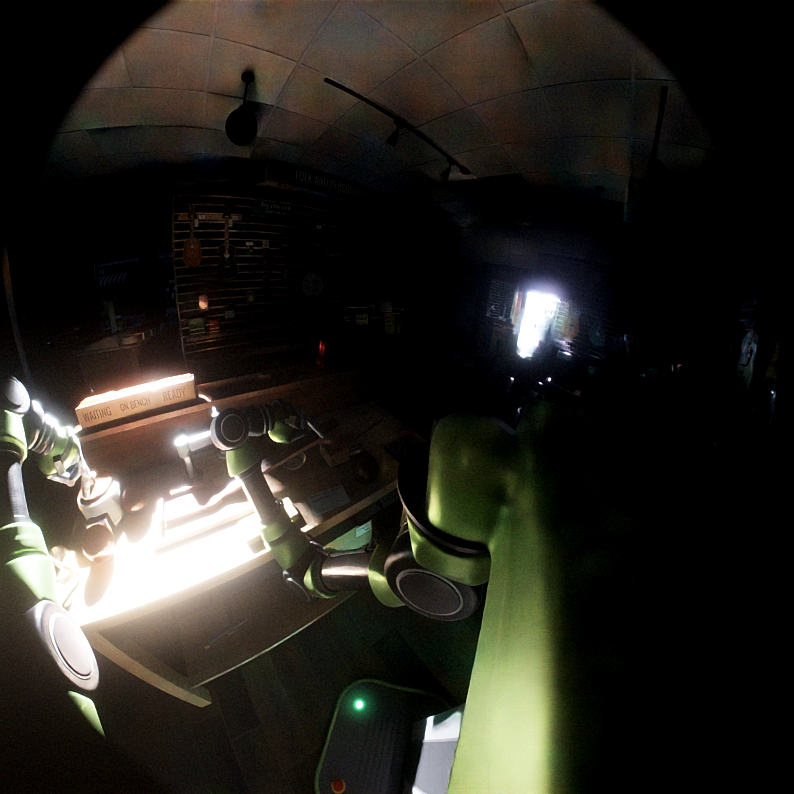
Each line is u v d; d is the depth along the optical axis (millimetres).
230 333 2086
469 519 161
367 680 657
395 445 936
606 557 72
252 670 738
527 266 3910
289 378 940
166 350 1734
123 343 1220
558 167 1638
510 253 4108
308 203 2243
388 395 3566
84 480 258
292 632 796
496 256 4355
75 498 1047
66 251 2770
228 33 557
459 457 176
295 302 2587
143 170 1645
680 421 1506
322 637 950
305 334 2815
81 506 328
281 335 2610
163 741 329
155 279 4972
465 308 5212
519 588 92
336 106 1428
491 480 164
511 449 181
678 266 1859
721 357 819
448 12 545
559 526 92
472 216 3954
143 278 4706
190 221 1507
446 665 869
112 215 2455
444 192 3129
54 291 2807
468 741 54
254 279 2185
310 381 961
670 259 1936
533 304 3804
